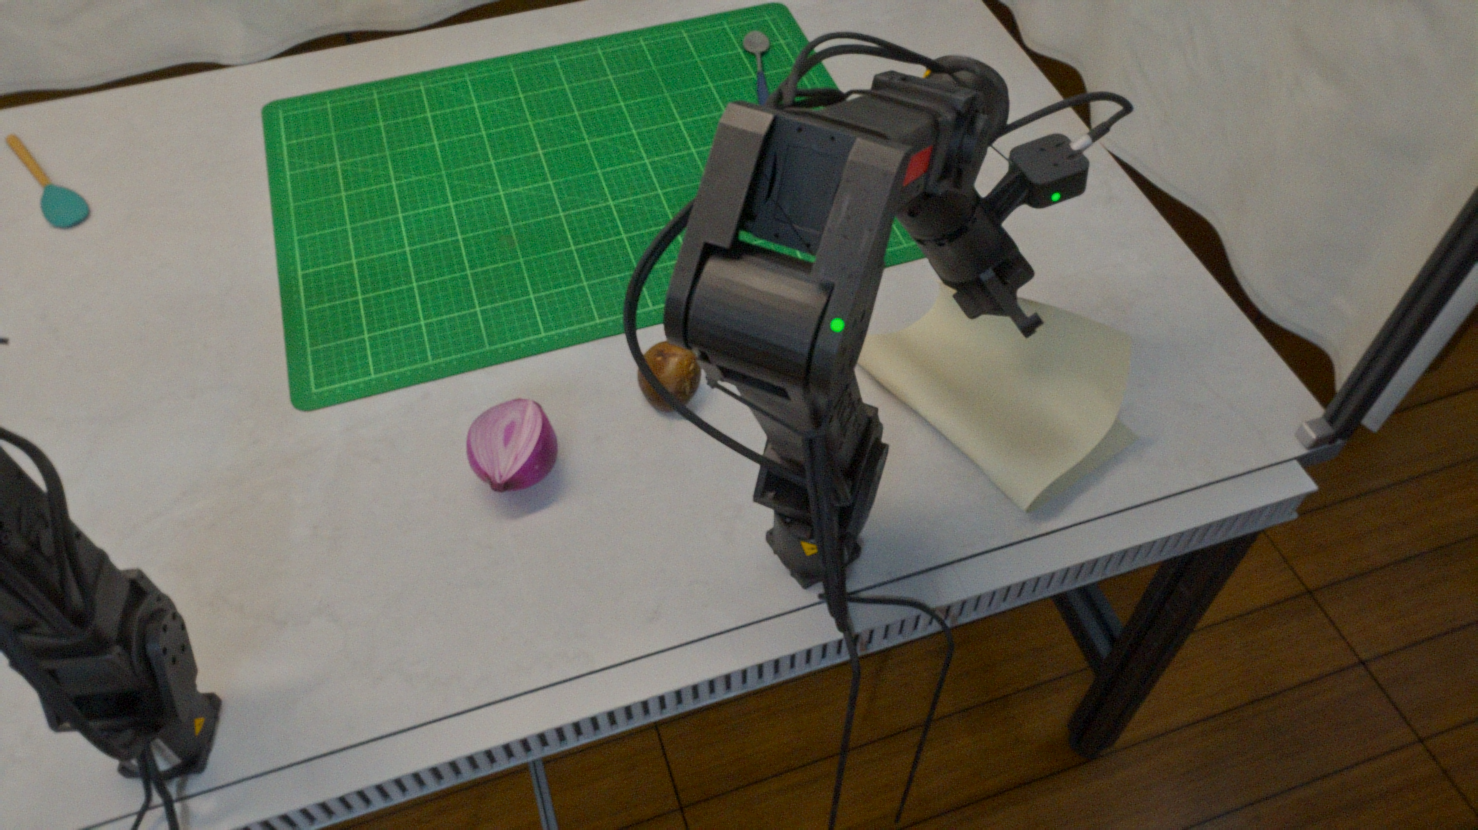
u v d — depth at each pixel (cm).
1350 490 170.9
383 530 85.4
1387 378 82.8
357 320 98.7
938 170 65.6
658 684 77.5
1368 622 157.2
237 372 95.5
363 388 93.8
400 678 77.8
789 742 147.5
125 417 92.6
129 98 119.6
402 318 98.8
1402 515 168.0
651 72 120.9
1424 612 158.0
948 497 86.5
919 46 123.5
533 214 107.0
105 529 85.8
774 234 51.4
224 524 85.9
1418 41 76.5
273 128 115.7
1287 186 91.1
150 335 98.3
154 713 69.3
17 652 50.1
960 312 96.7
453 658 78.7
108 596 63.9
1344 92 83.0
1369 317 87.8
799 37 124.5
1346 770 144.3
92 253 104.8
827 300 48.4
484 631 79.9
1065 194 79.1
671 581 82.2
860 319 50.5
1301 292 93.8
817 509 56.6
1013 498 84.3
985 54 122.4
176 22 119.6
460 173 110.9
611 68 121.4
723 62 121.8
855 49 66.2
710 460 89.0
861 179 47.4
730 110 49.4
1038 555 83.5
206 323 99.1
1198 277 100.8
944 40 124.2
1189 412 91.3
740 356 50.1
